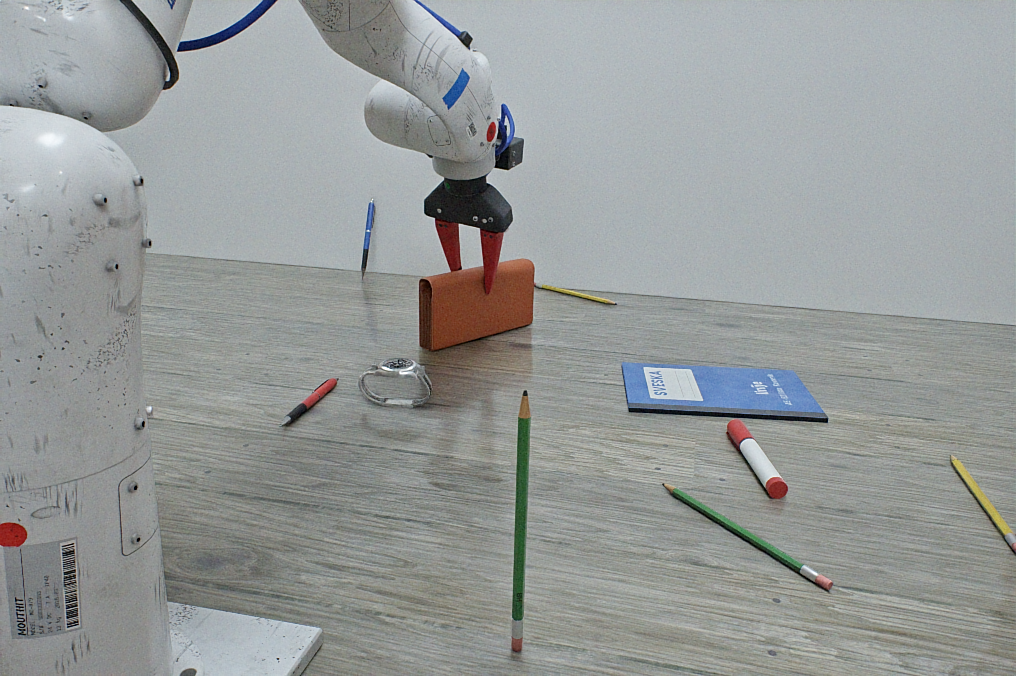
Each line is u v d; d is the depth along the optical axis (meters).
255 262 1.540
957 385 1.015
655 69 1.284
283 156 1.468
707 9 1.243
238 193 1.509
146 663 0.434
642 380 0.984
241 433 0.828
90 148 0.357
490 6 1.314
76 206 0.346
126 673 0.423
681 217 1.338
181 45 0.540
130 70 0.404
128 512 0.407
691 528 0.677
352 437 0.825
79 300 0.358
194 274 1.440
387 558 0.624
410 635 0.540
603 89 1.310
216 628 0.524
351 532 0.657
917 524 0.695
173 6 0.433
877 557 0.645
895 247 1.277
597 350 1.104
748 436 0.809
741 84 1.262
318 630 0.524
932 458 0.817
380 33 0.729
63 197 0.342
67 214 0.343
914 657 0.536
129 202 0.374
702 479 0.759
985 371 1.067
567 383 0.984
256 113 1.457
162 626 0.447
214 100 1.468
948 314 1.288
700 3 1.243
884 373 1.049
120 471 0.399
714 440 0.841
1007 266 1.250
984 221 1.239
